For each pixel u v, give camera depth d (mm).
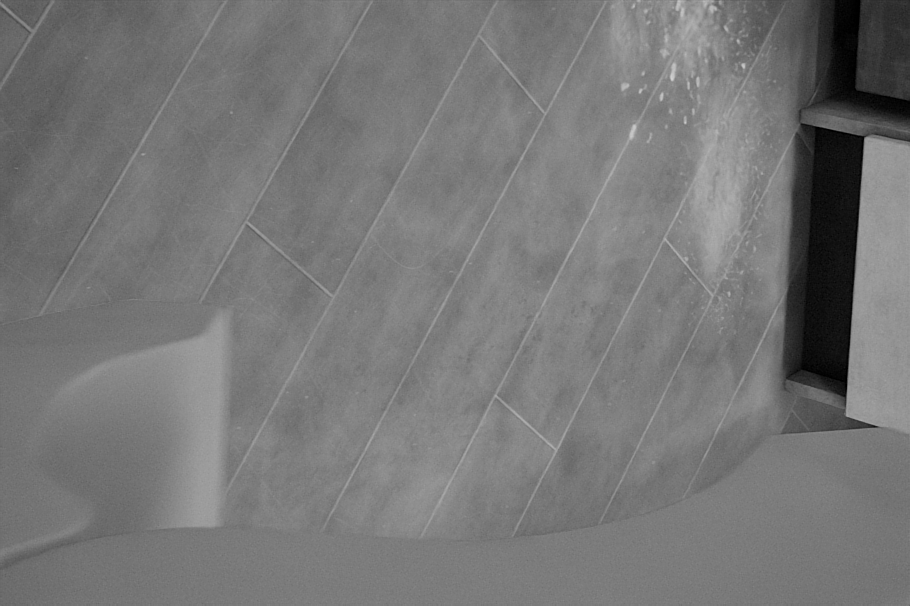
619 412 2292
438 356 2006
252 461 1831
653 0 2143
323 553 147
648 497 2388
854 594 149
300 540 149
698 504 162
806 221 2520
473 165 1974
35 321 203
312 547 148
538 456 2187
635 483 2357
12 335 193
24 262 1569
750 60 2324
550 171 2075
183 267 1703
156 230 1669
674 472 2420
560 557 150
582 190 2128
